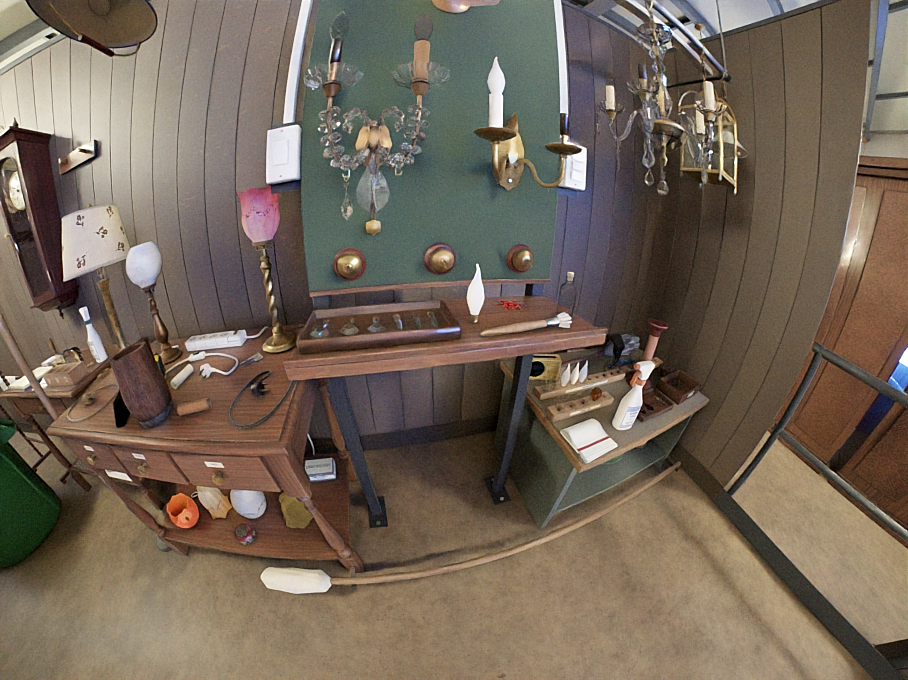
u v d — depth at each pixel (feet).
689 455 3.539
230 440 1.243
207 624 1.094
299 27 0.904
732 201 2.383
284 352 2.251
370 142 1.361
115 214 1.136
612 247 4.015
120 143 1.171
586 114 2.912
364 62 1.188
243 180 2.268
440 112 1.509
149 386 1.079
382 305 1.838
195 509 1.996
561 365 3.849
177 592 1.230
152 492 2.111
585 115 2.918
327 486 3.101
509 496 3.678
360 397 3.956
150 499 2.011
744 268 2.467
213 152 1.944
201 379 1.727
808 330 1.503
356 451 2.665
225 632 1.122
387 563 2.645
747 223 2.236
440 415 4.515
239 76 1.580
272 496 2.759
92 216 0.853
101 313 1.922
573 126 2.975
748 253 2.345
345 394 2.340
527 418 3.448
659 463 3.784
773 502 2.161
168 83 1.149
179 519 1.707
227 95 1.650
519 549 2.600
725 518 2.410
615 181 3.503
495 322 1.809
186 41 0.944
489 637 1.768
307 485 1.671
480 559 2.498
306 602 1.907
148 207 1.815
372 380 3.888
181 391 1.534
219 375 1.819
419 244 1.907
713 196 2.698
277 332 2.276
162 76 1.047
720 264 2.895
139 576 1.070
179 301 2.523
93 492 1.553
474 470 4.174
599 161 3.299
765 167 1.626
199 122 1.661
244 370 1.931
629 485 3.612
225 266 2.618
